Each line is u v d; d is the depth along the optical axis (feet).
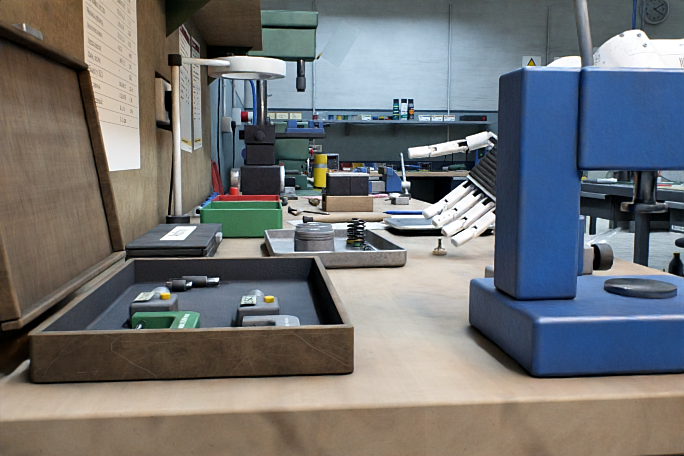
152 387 1.312
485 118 21.996
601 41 22.926
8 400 1.239
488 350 1.571
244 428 1.207
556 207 1.487
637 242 10.461
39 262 1.572
